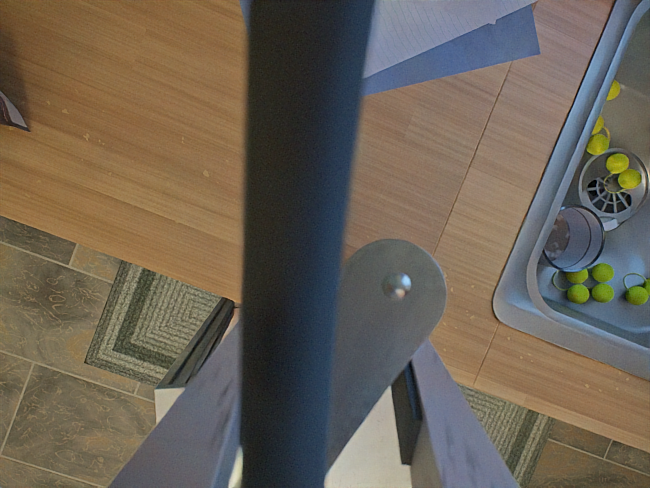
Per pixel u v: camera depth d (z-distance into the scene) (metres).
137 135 0.459
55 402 1.372
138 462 0.064
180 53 0.456
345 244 0.487
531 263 0.503
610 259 0.714
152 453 0.066
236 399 0.078
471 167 0.492
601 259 0.713
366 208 0.486
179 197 0.468
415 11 0.472
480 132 0.490
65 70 0.448
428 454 0.076
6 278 1.330
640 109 0.698
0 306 1.335
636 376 0.531
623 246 0.715
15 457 1.375
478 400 1.486
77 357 1.367
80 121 0.453
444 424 0.079
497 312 0.505
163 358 1.383
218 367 0.085
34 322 1.347
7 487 1.381
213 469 0.065
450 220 0.495
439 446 0.074
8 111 0.420
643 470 1.569
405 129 0.482
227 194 0.472
